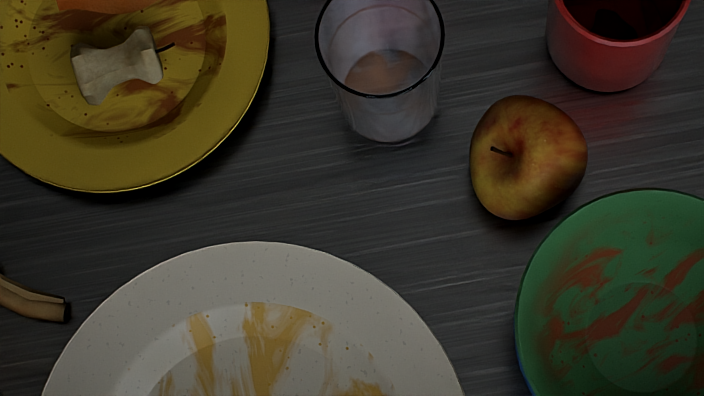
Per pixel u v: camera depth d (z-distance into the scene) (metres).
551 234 0.818
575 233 0.832
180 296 0.875
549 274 0.835
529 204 0.855
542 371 0.818
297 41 0.937
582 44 0.841
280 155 0.921
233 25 0.924
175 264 0.878
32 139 0.916
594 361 0.855
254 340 0.879
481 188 0.869
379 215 0.909
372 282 0.868
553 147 0.845
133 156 0.909
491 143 0.869
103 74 0.907
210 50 0.930
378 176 0.914
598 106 0.915
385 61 0.921
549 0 0.858
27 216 0.924
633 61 0.853
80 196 0.924
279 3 0.944
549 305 0.843
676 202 0.823
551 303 0.844
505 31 0.930
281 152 0.922
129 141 0.915
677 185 0.900
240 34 0.922
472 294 0.894
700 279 0.850
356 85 0.918
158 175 0.903
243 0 0.926
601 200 0.821
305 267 0.873
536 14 0.931
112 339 0.872
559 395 0.819
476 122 0.918
